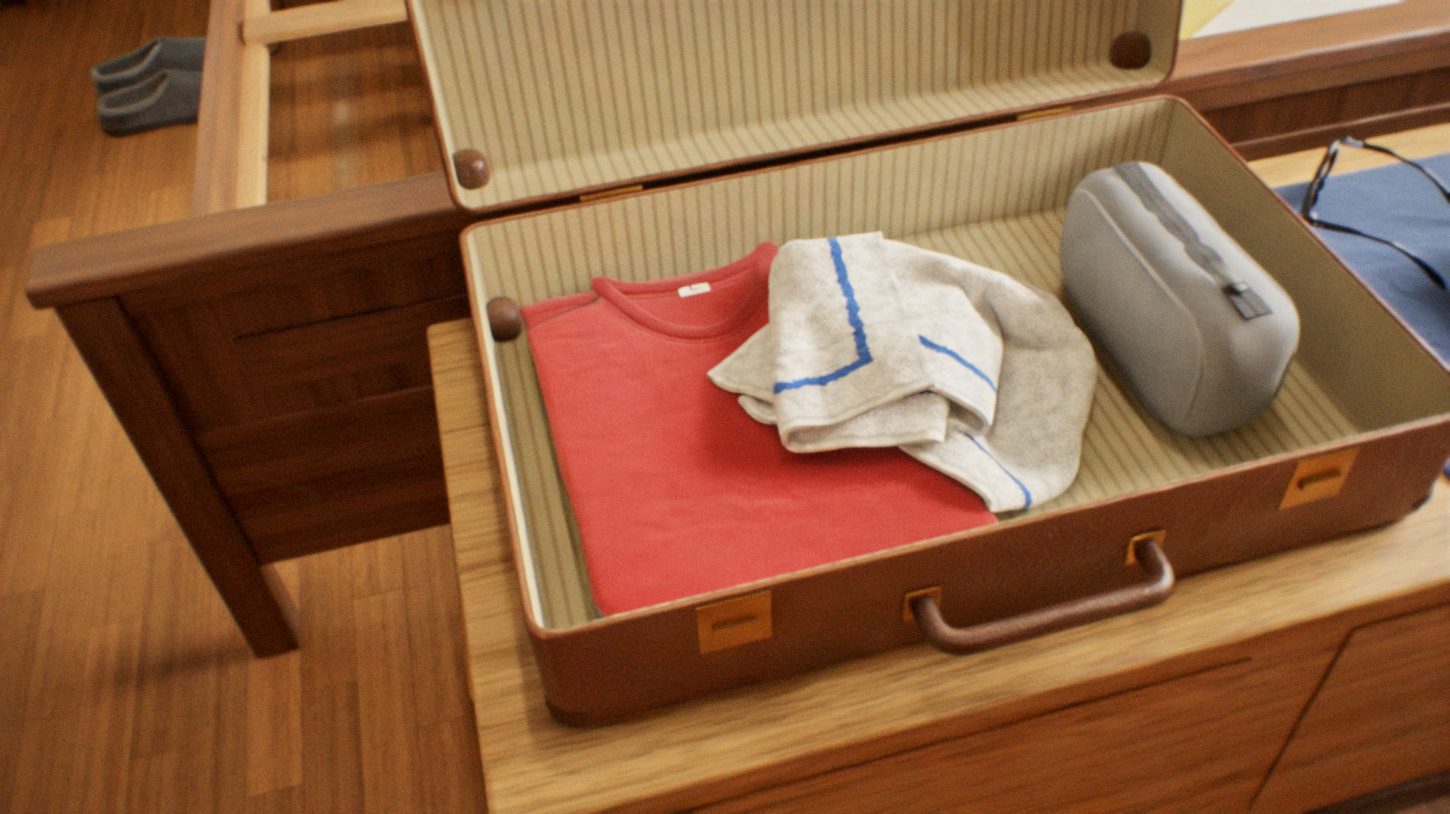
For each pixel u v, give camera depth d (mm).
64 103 2208
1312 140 1223
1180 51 1132
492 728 757
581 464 834
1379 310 838
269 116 2143
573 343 925
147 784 1242
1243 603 799
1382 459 771
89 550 1464
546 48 947
